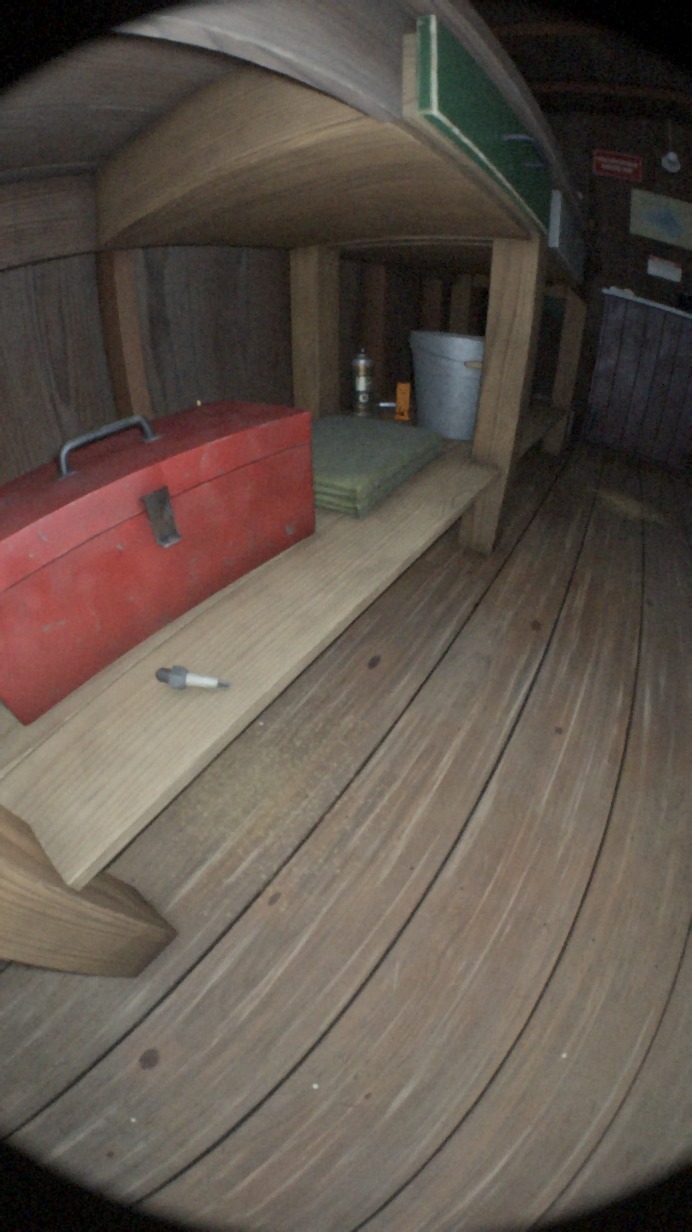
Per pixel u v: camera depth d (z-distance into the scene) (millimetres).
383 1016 288
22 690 288
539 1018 268
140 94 124
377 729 580
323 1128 175
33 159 156
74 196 279
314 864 427
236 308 798
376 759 542
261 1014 282
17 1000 211
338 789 506
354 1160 141
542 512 1132
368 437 735
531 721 587
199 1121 161
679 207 961
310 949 347
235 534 447
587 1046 227
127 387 619
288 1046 255
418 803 492
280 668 378
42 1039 183
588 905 368
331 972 327
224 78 137
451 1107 194
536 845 439
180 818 458
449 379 829
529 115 203
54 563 280
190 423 433
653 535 1084
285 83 138
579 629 746
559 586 852
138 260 532
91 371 594
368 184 300
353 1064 242
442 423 920
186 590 421
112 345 573
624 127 746
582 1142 120
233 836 447
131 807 262
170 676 338
